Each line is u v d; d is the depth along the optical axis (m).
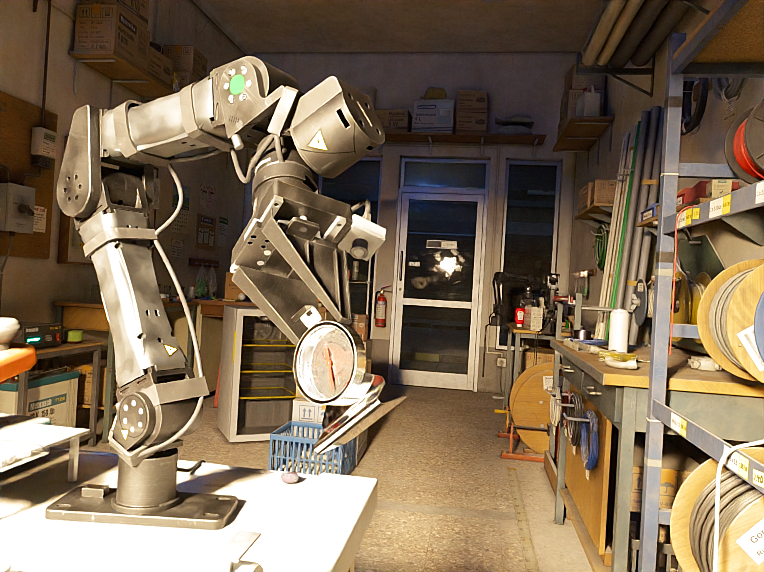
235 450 3.682
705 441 1.245
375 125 0.544
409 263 6.459
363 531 0.701
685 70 1.613
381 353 6.462
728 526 1.195
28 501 0.670
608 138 4.644
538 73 6.238
